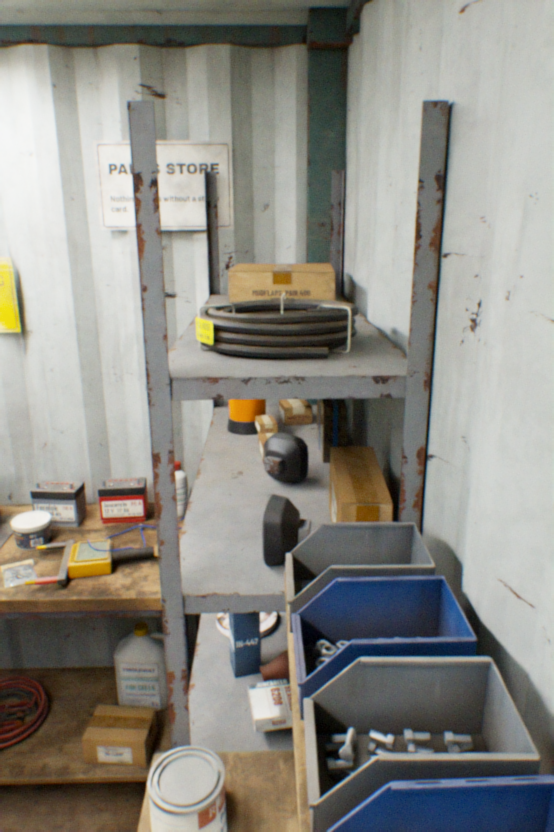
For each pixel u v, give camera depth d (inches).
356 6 60.14
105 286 80.28
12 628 94.12
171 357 41.35
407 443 37.22
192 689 52.24
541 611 25.29
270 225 78.52
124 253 78.13
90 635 93.91
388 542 36.51
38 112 72.79
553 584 24.20
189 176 75.03
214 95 72.68
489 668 24.88
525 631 26.39
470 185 31.74
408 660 24.78
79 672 93.47
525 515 25.48
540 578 25.27
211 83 72.30
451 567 37.28
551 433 23.78
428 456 37.64
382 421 57.40
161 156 74.30
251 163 76.23
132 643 83.79
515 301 24.35
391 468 49.15
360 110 61.89
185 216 76.37
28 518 75.92
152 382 35.77
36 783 83.12
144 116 31.68
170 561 39.19
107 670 93.85
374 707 25.54
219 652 56.73
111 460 87.32
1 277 78.01
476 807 19.65
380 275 54.57
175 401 84.57
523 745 21.40
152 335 34.97
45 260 77.87
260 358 40.89
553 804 19.53
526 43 22.97
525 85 23.10
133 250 77.60
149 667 83.66
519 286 24.08
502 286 25.56
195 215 76.36
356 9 60.21
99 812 78.96
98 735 76.94
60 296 79.05
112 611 67.15
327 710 25.60
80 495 80.92
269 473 57.08
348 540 36.46
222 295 77.13
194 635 96.08
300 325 39.91
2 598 65.13
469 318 33.12
